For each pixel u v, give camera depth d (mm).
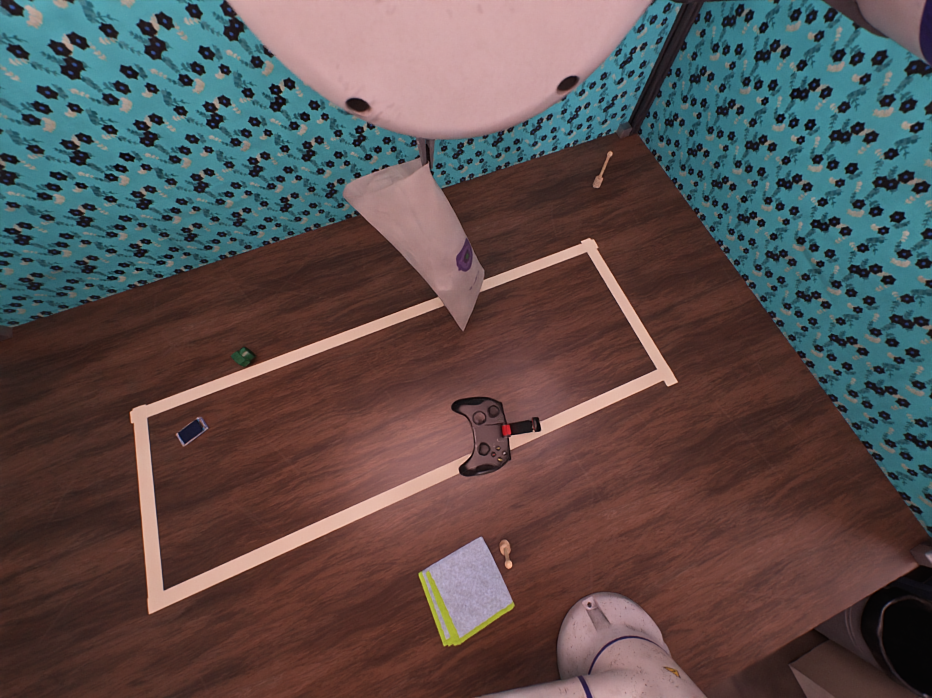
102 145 542
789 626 617
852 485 694
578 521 668
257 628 609
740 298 825
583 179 934
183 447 705
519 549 652
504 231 879
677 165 900
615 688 424
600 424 728
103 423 719
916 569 1375
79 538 651
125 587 627
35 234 622
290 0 62
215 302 809
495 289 826
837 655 1228
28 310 761
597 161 955
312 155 694
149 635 605
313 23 67
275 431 717
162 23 448
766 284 790
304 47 70
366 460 700
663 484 691
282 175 707
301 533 657
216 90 535
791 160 653
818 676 1187
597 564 646
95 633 605
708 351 781
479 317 803
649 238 876
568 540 658
